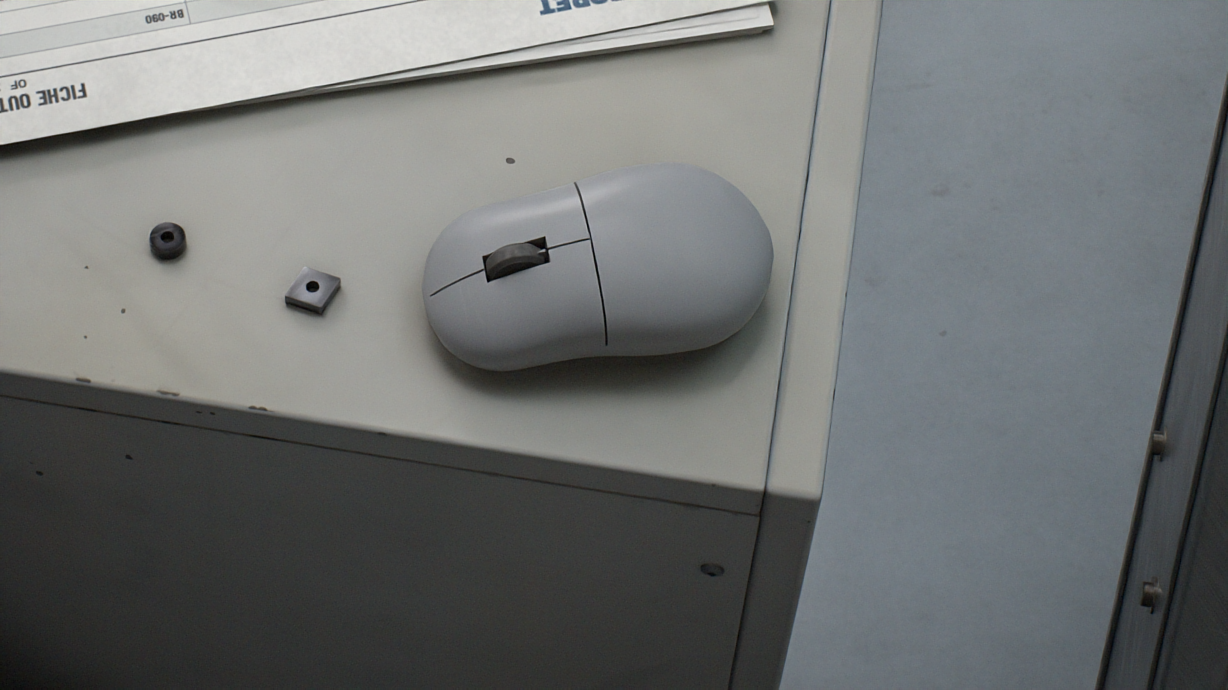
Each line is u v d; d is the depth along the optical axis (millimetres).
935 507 2657
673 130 1071
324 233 1046
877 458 2682
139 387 1013
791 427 1009
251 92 1069
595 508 1025
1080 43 2926
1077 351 2744
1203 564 1297
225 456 1038
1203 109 2888
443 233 1023
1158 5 2952
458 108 1075
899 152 2855
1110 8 2949
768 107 1077
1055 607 2608
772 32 1095
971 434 2697
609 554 1050
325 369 1018
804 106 1078
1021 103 2888
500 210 1017
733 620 1076
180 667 1188
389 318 1029
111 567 1124
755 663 1101
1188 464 1334
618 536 1038
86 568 1129
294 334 1025
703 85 1082
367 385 1015
